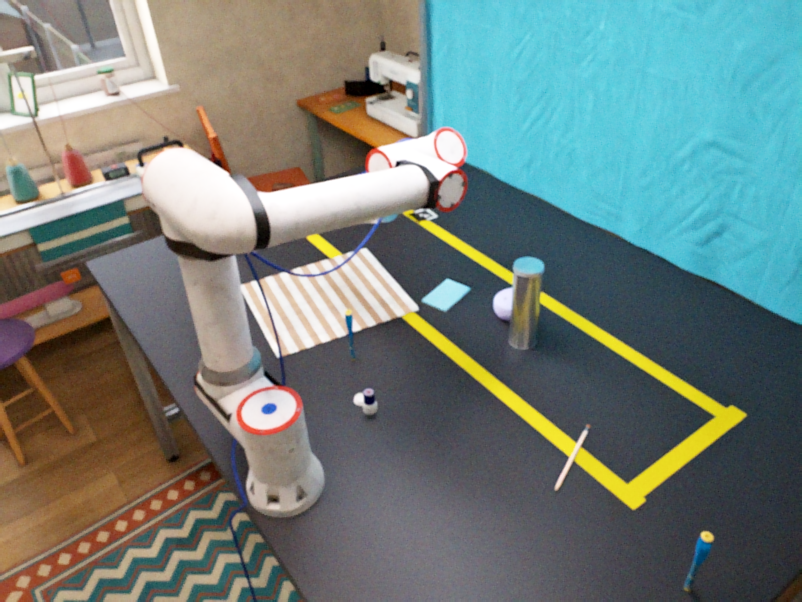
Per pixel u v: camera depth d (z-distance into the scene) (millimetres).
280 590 2059
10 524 2314
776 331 1597
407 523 1219
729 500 1228
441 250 1957
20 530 2292
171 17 2940
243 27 3148
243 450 1377
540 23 1903
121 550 2200
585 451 1333
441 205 1170
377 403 1467
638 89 1731
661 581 1109
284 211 970
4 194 2806
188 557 2166
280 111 3465
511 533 1192
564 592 1101
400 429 1403
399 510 1242
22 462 2511
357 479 1304
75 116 2868
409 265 1901
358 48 3567
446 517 1225
